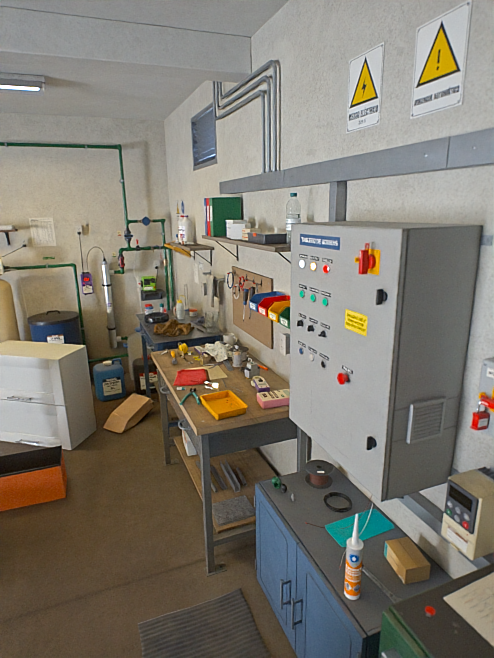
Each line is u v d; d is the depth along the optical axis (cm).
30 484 276.8
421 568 141.3
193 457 290.7
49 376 329.4
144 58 220.4
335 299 139.9
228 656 182.3
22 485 275.3
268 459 288.2
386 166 138.3
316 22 178.3
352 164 154.4
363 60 154.1
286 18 199.9
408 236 109.4
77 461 328.2
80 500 283.8
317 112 185.5
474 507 113.0
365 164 147.8
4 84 283.8
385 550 152.3
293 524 169.5
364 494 186.3
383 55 144.6
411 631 98.8
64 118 419.1
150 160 456.5
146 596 212.1
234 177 284.5
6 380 341.5
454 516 119.4
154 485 297.6
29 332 456.1
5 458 291.7
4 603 210.0
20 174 417.6
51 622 199.7
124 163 448.2
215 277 326.4
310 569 151.9
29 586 219.2
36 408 340.7
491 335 119.4
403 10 134.6
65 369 331.2
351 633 130.2
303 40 188.9
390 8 139.6
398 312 114.3
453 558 142.7
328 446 155.6
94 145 426.9
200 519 264.0
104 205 451.4
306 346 162.0
